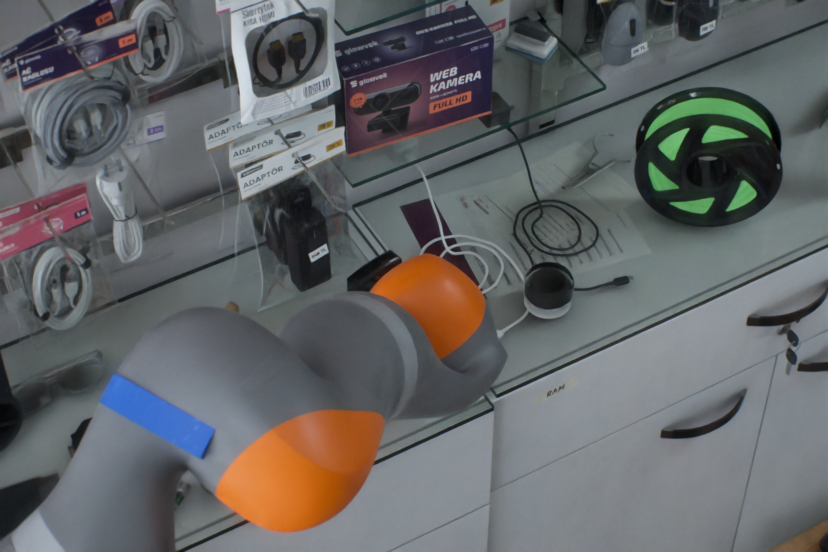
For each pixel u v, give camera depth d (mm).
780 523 2851
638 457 2438
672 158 2270
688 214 2337
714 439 2526
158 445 1419
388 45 2101
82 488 1408
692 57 2616
